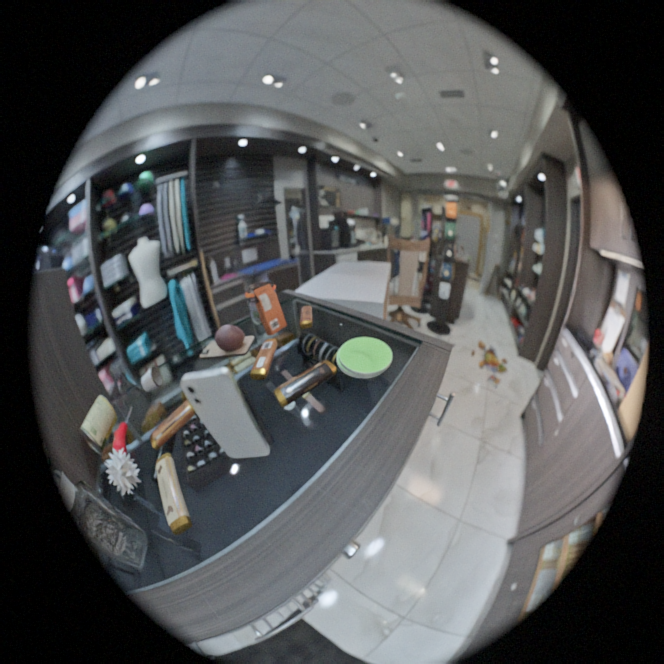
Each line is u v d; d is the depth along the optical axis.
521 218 2.202
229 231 1.798
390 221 3.859
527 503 0.345
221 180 1.451
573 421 0.261
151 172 0.702
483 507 0.563
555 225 0.713
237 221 1.830
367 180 3.397
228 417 0.154
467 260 2.298
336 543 0.112
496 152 1.265
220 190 1.497
